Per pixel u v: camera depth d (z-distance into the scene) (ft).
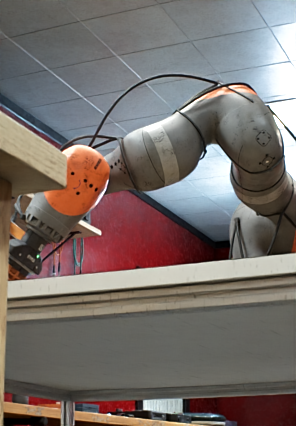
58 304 3.876
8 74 11.717
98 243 14.702
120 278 3.744
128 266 15.699
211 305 3.580
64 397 8.226
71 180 5.900
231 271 3.548
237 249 7.339
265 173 6.273
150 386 7.880
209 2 9.909
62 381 7.502
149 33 10.636
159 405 16.263
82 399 8.263
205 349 5.527
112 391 8.159
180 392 7.910
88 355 5.819
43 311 3.899
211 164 15.160
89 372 6.803
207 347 5.440
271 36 10.682
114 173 6.284
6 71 11.628
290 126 13.424
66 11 10.106
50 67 11.529
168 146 6.034
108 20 10.320
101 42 10.860
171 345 5.352
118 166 6.231
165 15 10.205
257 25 10.418
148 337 5.039
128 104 12.705
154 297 3.707
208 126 6.261
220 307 3.587
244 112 6.161
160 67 11.543
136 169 6.081
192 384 7.706
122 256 15.514
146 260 16.468
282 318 4.442
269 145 6.108
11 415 9.718
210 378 7.222
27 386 7.658
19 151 2.725
